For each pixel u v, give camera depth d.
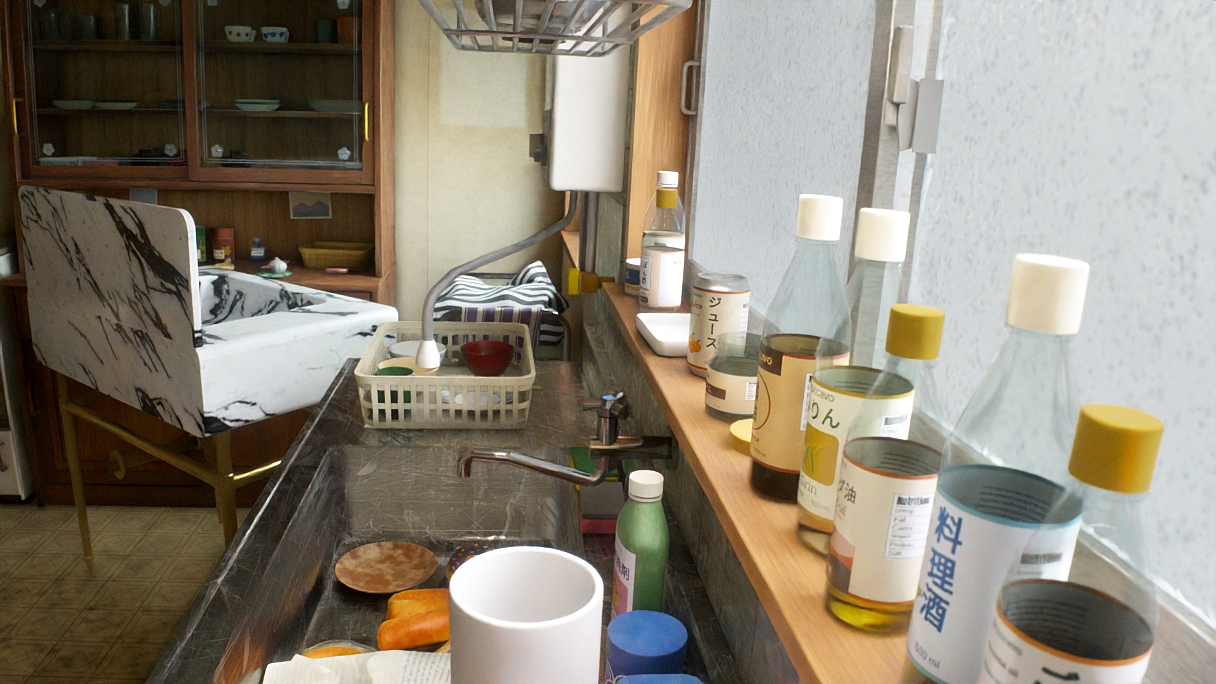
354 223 3.001
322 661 0.954
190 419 1.730
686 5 0.668
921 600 0.410
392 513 1.421
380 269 2.740
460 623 0.492
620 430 1.274
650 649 0.741
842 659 0.463
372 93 2.591
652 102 1.397
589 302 2.099
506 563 0.559
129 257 1.748
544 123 1.628
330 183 2.665
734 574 0.731
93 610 2.184
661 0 0.660
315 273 2.770
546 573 0.564
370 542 1.416
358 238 3.017
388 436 1.433
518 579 0.565
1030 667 0.308
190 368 1.689
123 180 2.577
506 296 2.204
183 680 0.787
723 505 0.655
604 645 0.894
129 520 2.687
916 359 0.454
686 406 0.872
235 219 2.943
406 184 2.997
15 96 2.469
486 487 1.432
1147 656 0.301
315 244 2.972
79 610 2.177
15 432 2.643
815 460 0.566
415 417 1.464
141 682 1.923
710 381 0.835
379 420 1.493
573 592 0.557
